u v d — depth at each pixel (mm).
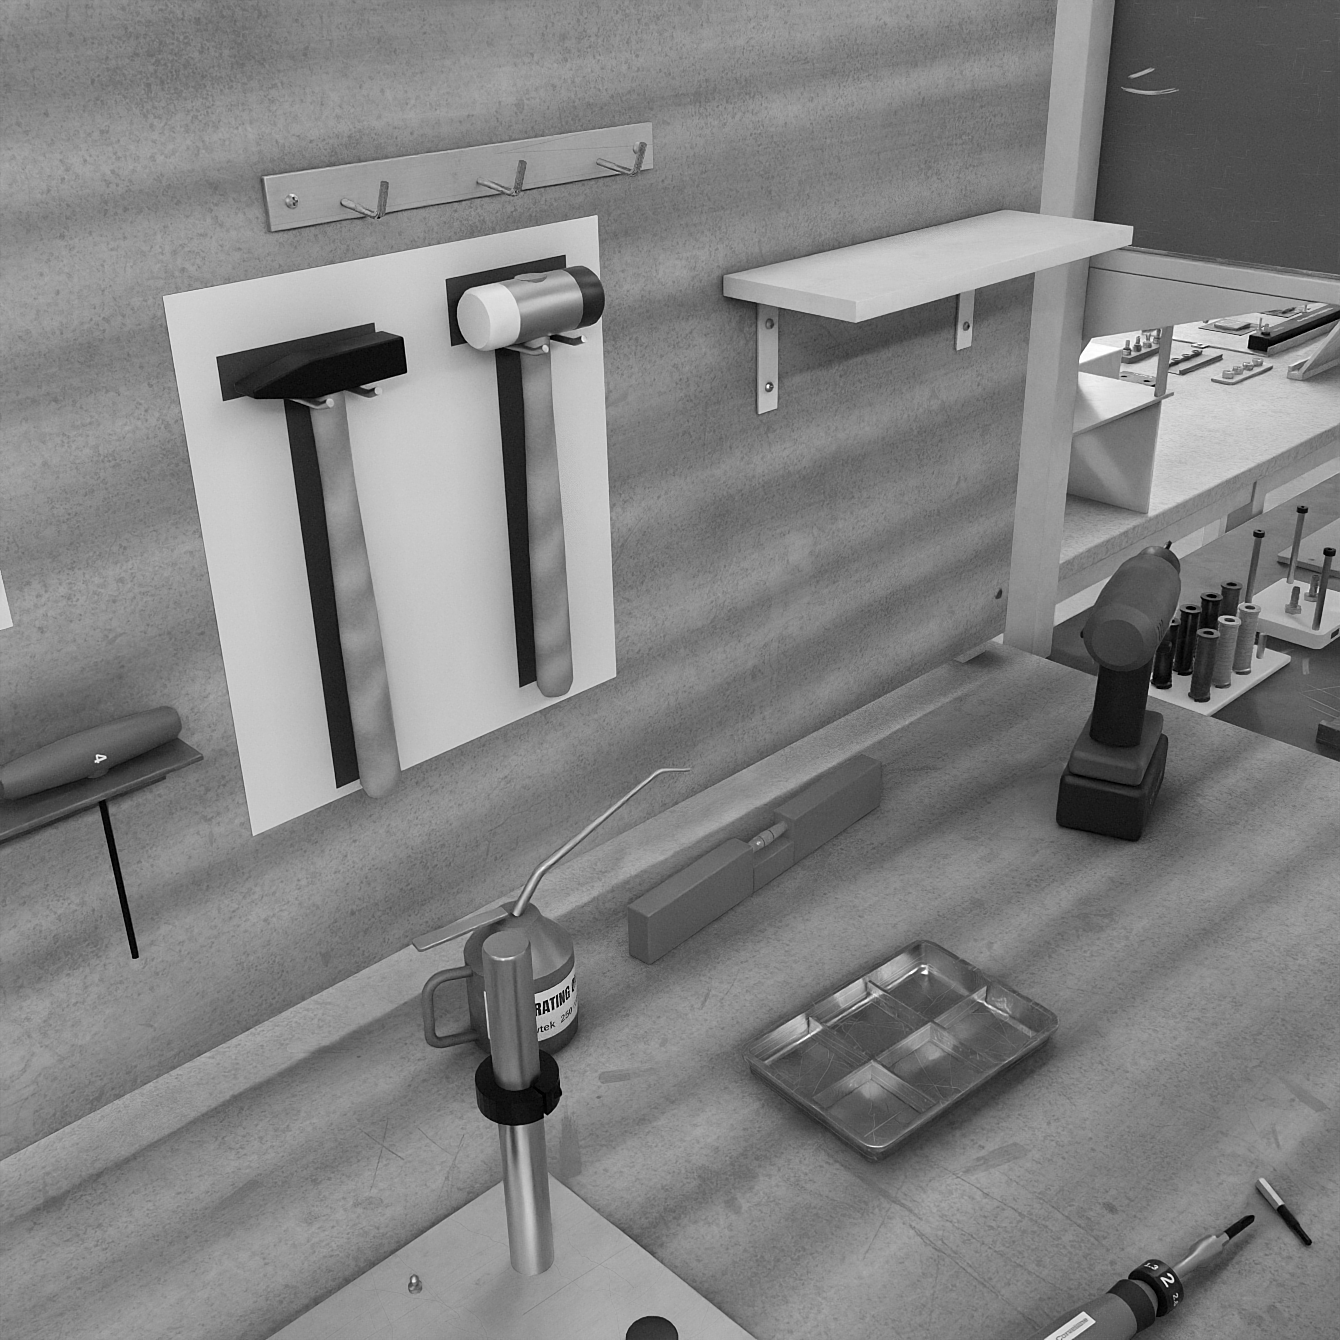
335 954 1081
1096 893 1223
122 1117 1017
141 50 796
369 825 1067
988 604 1554
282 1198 950
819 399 1267
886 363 1315
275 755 992
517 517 1075
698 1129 996
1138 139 1463
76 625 868
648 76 1036
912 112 1238
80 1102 969
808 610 1345
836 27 1148
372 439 969
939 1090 1023
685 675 1255
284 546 948
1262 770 1390
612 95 1020
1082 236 1246
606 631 1173
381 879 1090
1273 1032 1069
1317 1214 921
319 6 856
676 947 1171
